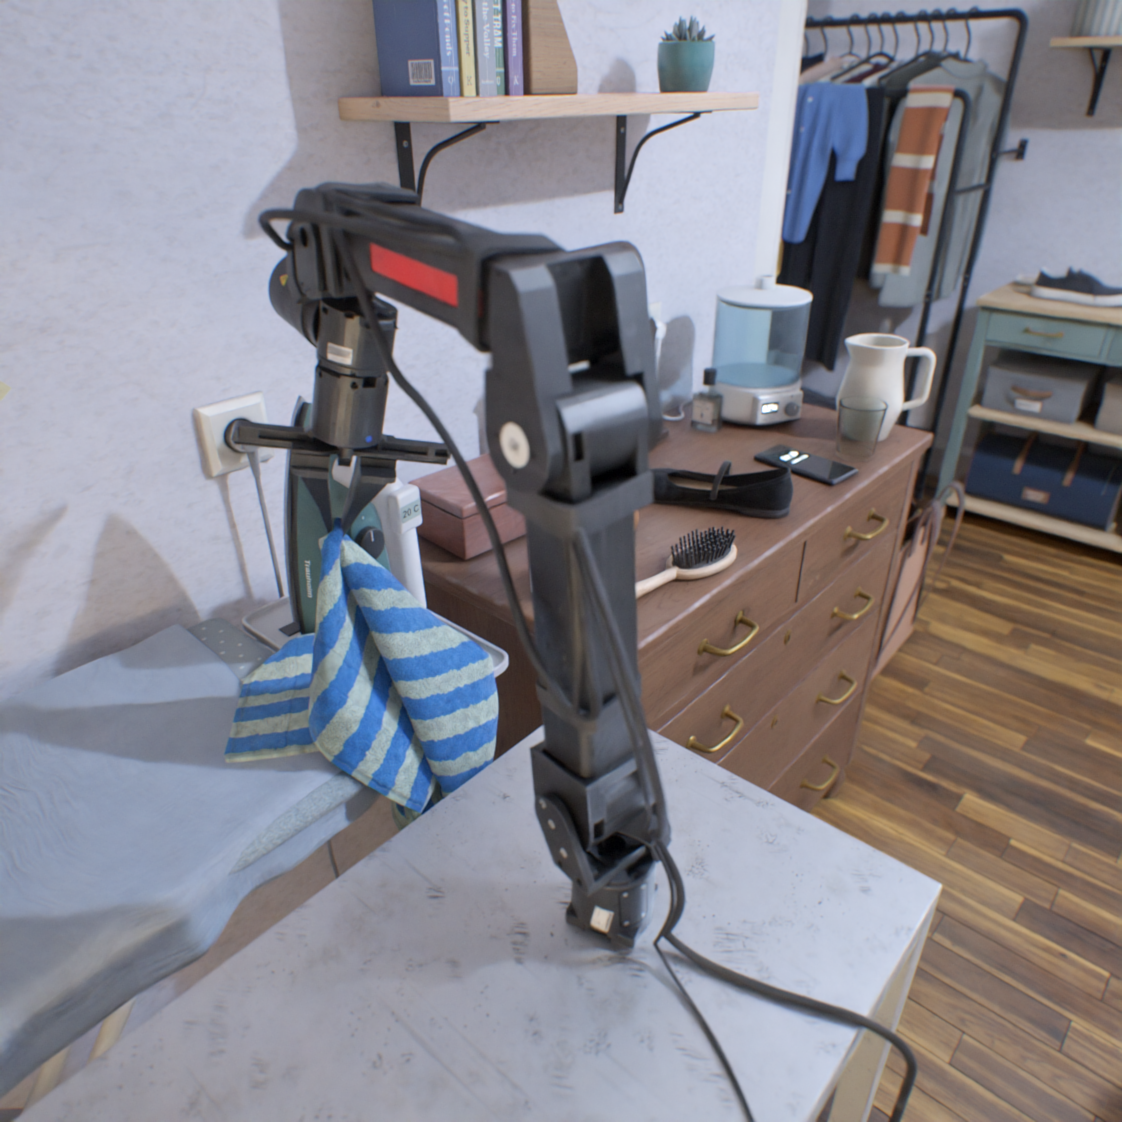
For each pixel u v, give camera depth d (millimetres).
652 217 1434
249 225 918
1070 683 2267
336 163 971
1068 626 2503
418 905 630
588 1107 504
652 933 608
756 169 1623
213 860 660
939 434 3419
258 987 574
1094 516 2834
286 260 616
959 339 3231
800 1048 534
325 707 728
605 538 480
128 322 858
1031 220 2926
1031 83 2780
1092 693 2229
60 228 786
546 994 568
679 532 1166
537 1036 542
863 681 1734
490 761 827
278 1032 546
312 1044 539
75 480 869
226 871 665
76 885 643
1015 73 2565
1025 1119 1314
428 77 894
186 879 644
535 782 585
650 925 614
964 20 2605
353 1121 499
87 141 779
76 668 880
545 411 423
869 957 589
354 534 861
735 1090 512
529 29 953
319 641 722
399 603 755
